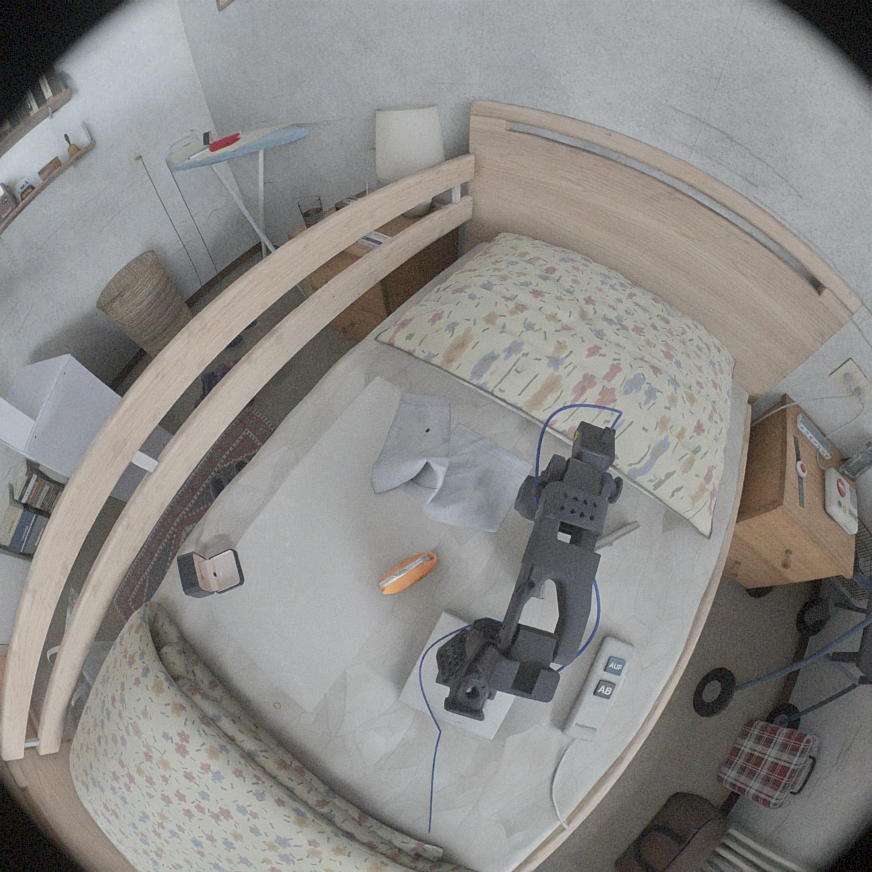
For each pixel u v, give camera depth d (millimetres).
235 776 227
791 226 320
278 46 413
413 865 216
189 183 976
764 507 542
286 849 184
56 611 718
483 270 542
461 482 509
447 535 483
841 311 316
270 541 469
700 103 256
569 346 461
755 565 676
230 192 929
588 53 284
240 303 401
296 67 502
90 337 956
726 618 856
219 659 383
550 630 426
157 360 327
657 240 547
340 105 632
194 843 146
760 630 816
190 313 1302
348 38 388
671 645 403
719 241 446
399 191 518
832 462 507
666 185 434
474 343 486
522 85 420
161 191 870
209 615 412
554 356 464
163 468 410
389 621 430
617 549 473
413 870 201
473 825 288
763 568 656
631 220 549
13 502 633
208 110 731
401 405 567
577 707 361
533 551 224
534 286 510
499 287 510
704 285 550
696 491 413
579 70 330
